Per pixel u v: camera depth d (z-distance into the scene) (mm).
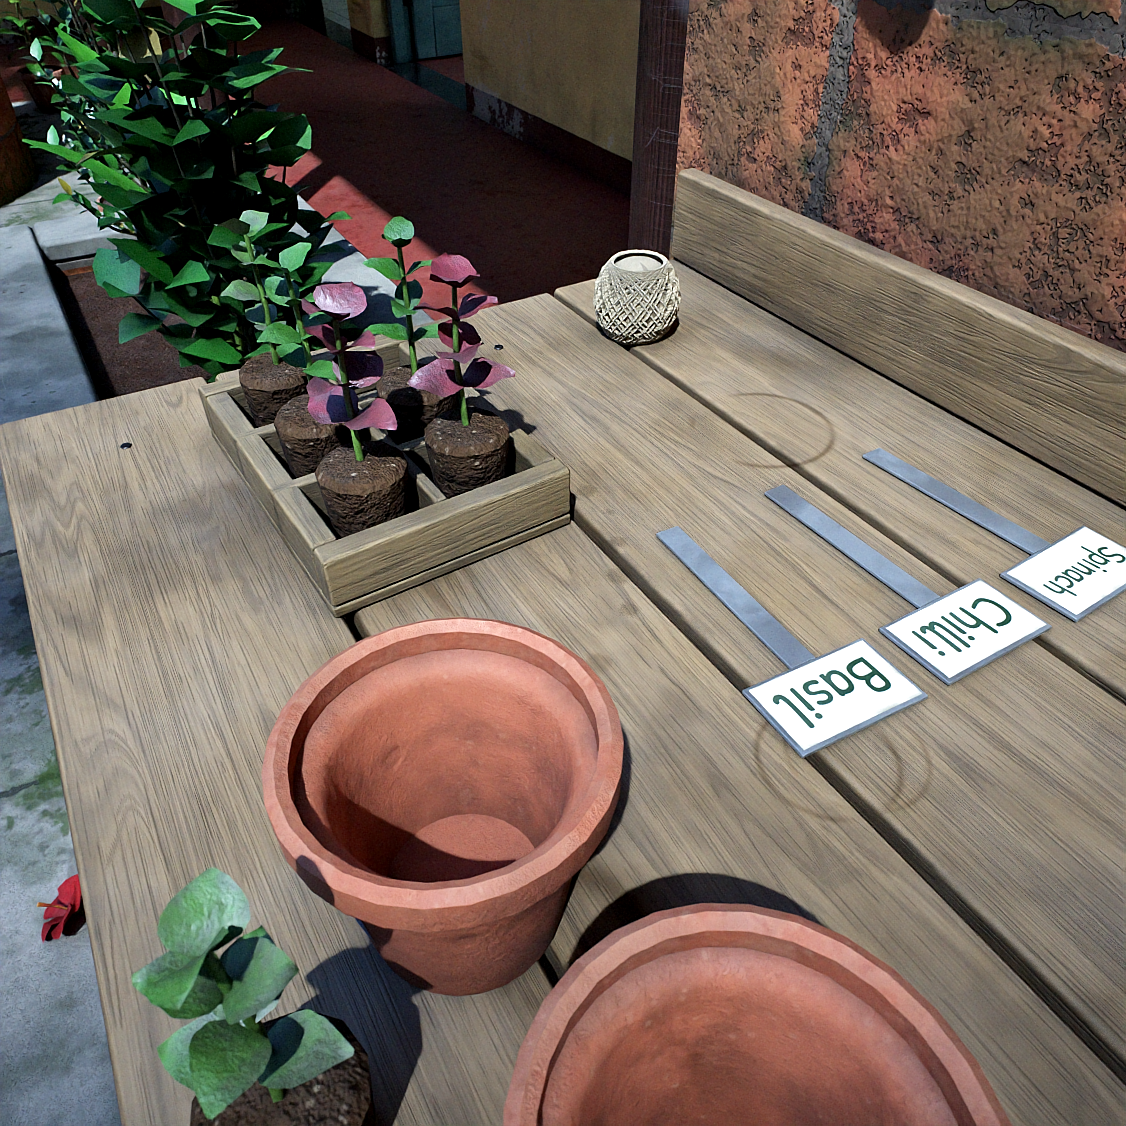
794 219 629
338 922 312
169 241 1008
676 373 610
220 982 187
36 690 1467
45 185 3377
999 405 529
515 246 2901
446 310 410
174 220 933
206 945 181
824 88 606
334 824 265
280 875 326
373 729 294
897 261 570
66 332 1336
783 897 318
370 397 517
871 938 307
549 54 3396
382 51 4852
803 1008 217
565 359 627
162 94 901
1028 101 492
